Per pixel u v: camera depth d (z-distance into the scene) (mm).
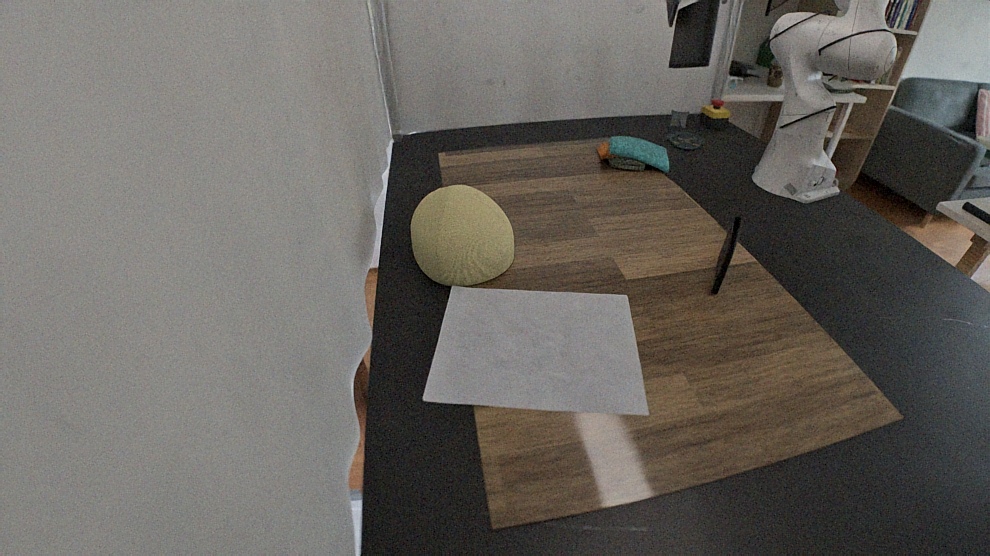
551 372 521
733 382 485
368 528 380
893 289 594
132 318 145
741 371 497
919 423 406
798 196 833
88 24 133
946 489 340
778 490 375
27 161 103
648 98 1287
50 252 109
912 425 406
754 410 451
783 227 756
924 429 399
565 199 868
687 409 462
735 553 335
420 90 1185
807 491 369
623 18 1109
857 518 339
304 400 338
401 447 452
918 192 2070
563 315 599
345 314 503
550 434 453
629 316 589
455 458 439
